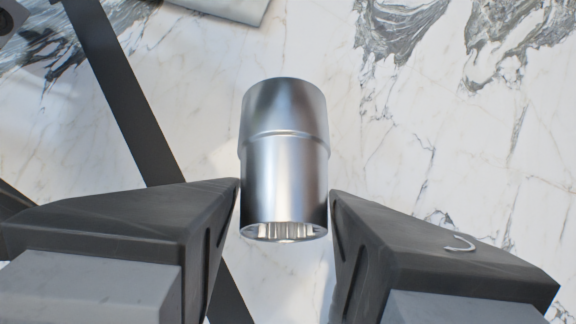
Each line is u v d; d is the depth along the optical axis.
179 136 0.193
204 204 0.061
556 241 0.185
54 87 0.198
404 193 0.189
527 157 0.192
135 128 0.194
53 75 0.199
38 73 0.199
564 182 0.190
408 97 0.198
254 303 0.179
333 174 0.190
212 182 0.088
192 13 0.206
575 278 0.182
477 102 0.198
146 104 0.196
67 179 0.189
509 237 0.185
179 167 0.190
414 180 0.190
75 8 0.206
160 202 0.059
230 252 0.183
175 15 0.206
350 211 0.074
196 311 0.057
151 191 0.067
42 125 0.194
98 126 0.194
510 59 0.202
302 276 0.181
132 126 0.194
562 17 0.207
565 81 0.200
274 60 0.201
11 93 0.197
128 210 0.051
